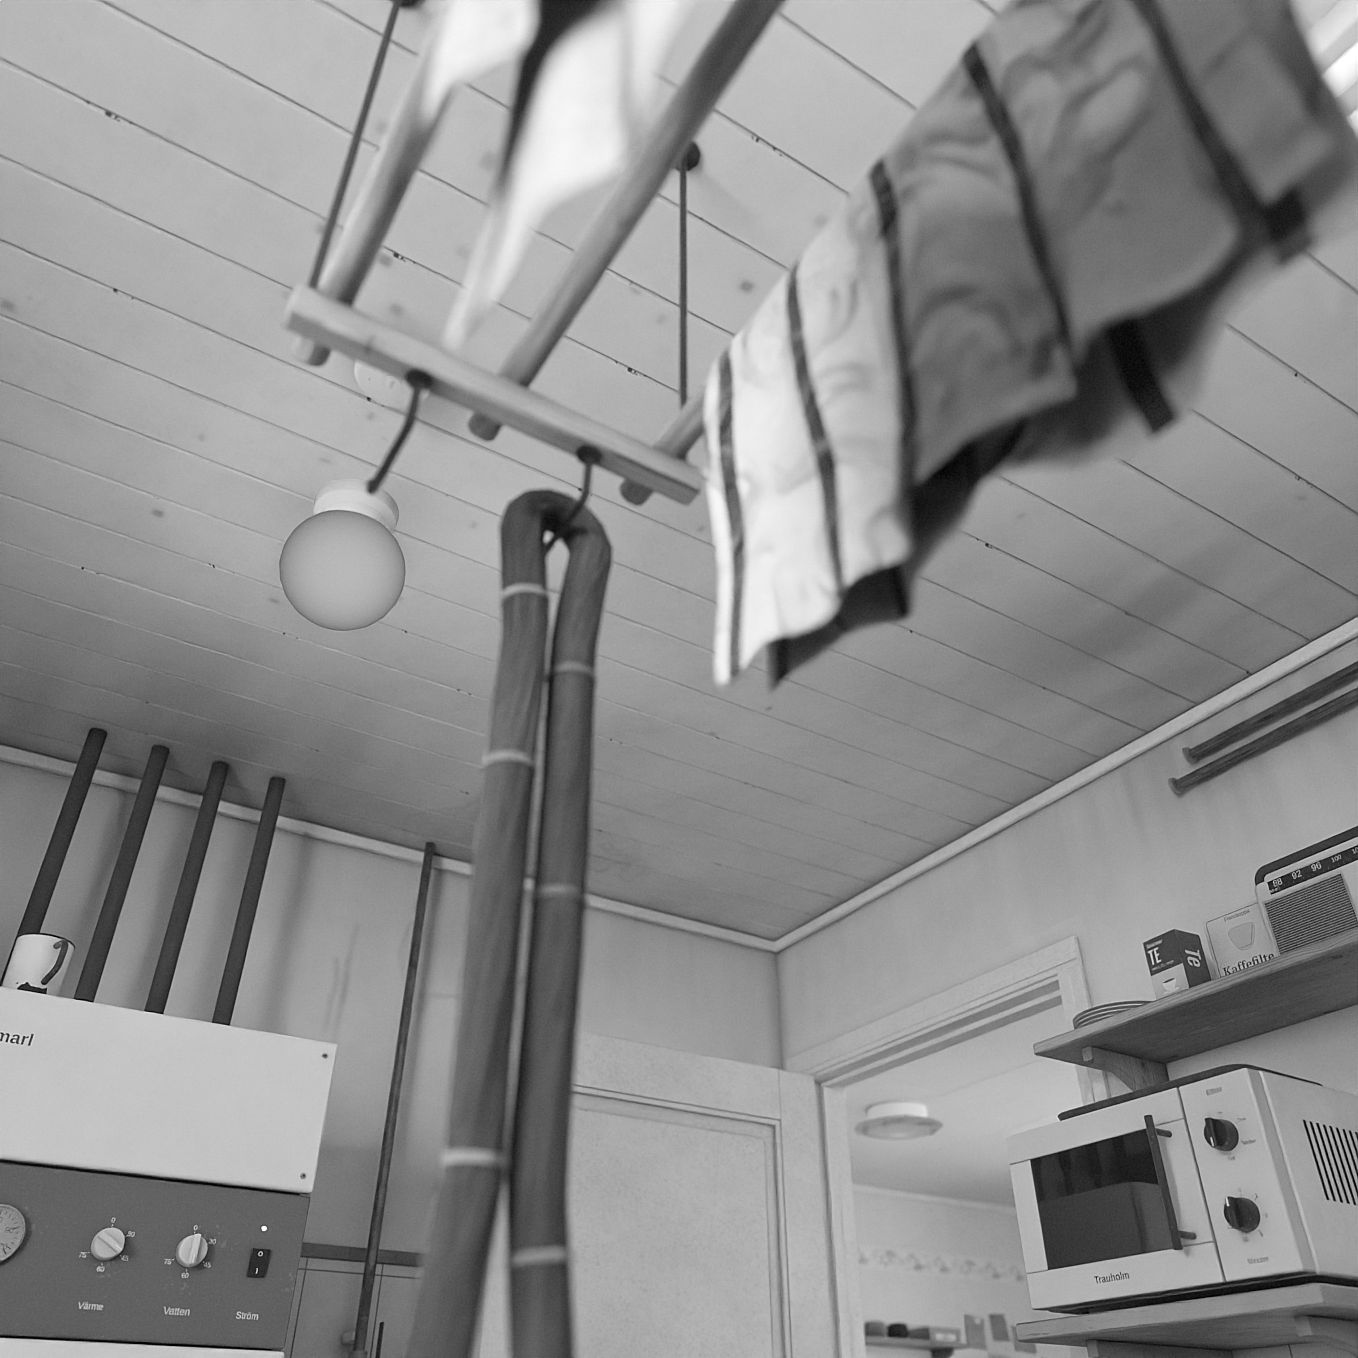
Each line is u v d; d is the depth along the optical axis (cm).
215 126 128.4
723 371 91.0
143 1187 162.7
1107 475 172.8
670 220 137.9
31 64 122.8
